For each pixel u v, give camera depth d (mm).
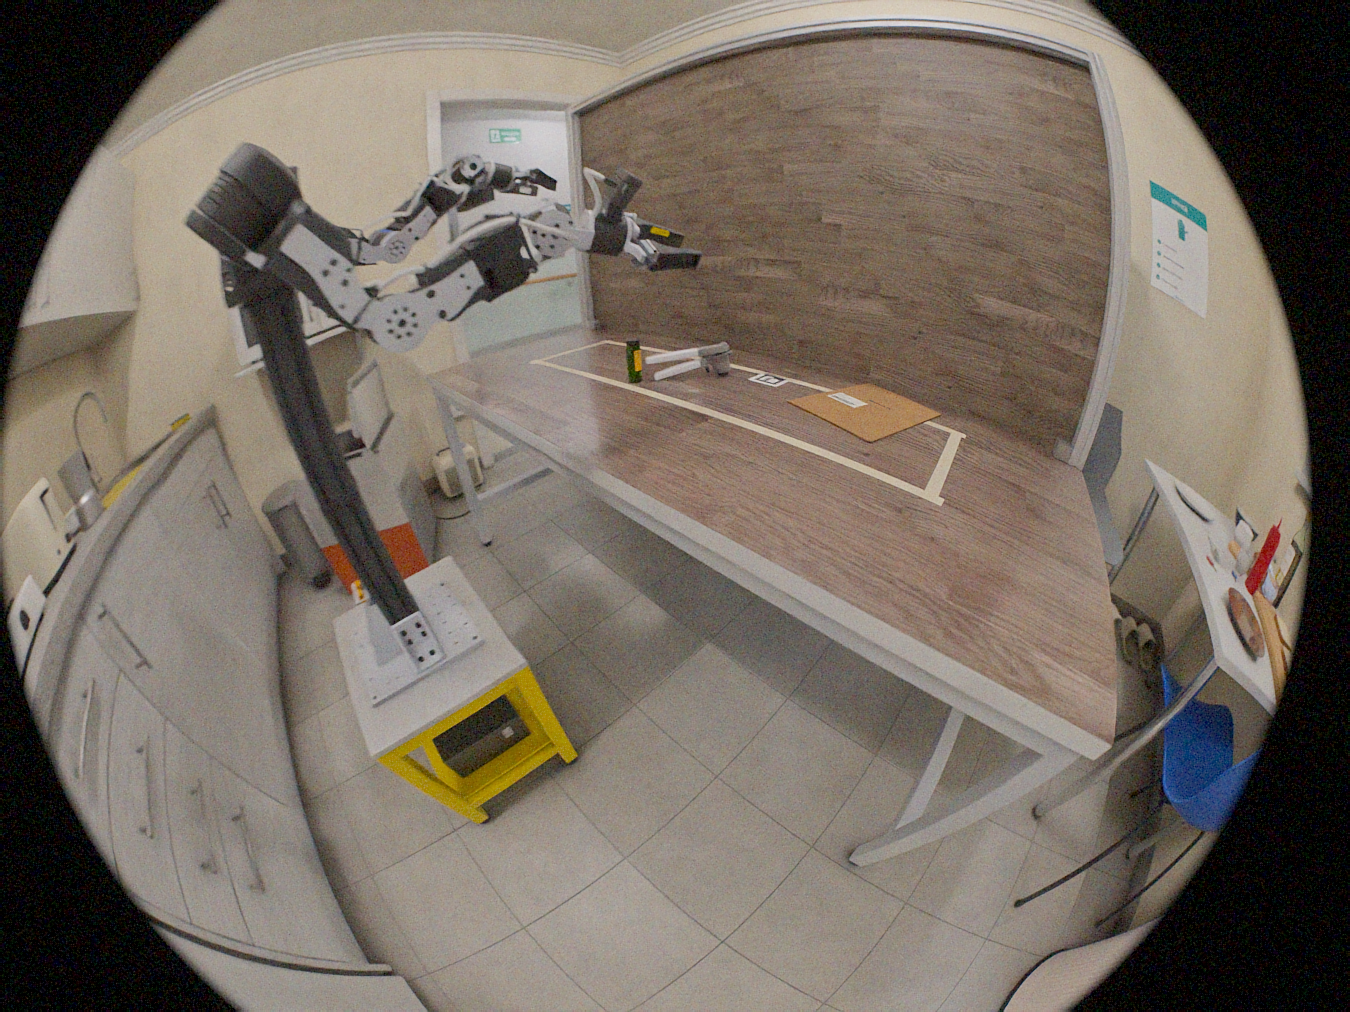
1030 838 441
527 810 751
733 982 381
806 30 441
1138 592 788
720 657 1125
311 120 721
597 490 636
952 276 618
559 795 791
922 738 806
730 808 751
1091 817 369
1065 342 480
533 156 2541
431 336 1671
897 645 321
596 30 1094
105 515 261
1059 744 201
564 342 1366
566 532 1656
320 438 400
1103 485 825
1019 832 474
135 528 362
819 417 705
